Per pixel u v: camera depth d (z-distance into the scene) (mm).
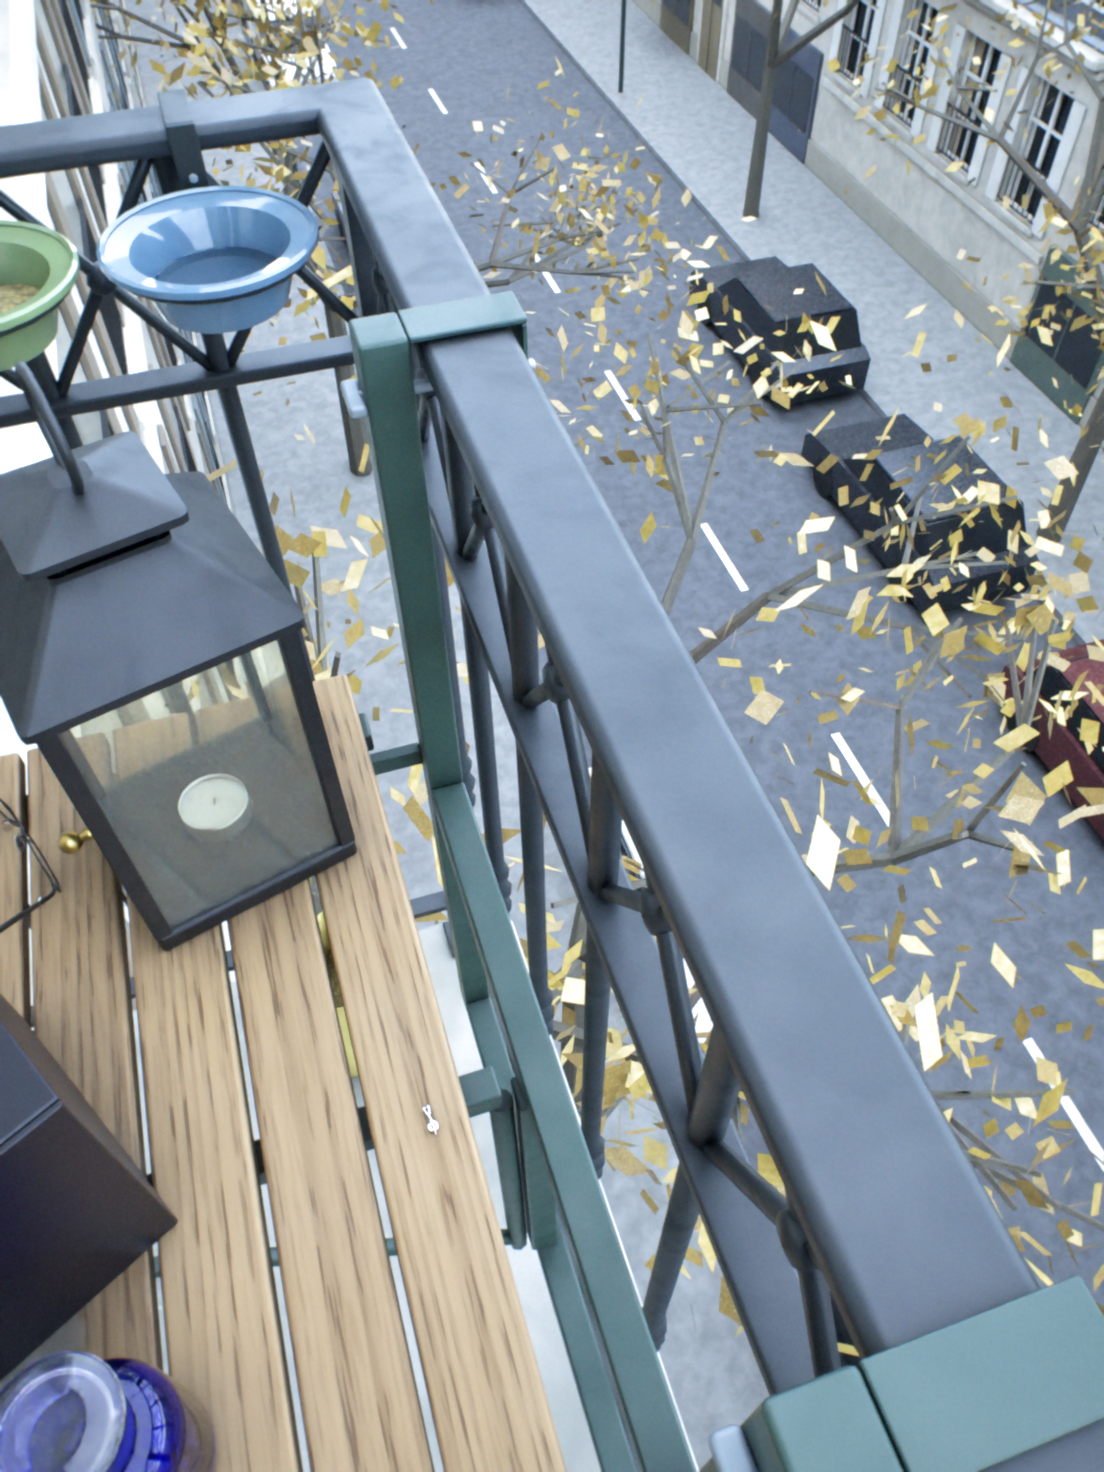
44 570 418
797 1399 215
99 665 441
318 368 738
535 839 632
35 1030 555
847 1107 255
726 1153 381
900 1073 260
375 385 468
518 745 530
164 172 623
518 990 606
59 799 646
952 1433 211
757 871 296
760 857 299
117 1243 465
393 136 590
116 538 427
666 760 320
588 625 356
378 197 545
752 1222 386
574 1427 1065
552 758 517
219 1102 531
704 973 279
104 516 429
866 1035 267
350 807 641
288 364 729
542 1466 437
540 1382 456
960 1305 229
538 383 444
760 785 316
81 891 606
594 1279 513
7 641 448
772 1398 216
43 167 590
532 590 368
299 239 582
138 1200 458
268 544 840
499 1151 639
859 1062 262
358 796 646
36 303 536
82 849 623
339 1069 541
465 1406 450
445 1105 529
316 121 615
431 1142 518
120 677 444
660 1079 419
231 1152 516
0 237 586
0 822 636
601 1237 524
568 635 353
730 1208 389
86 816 482
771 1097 257
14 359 561
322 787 567
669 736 326
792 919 287
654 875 300
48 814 639
